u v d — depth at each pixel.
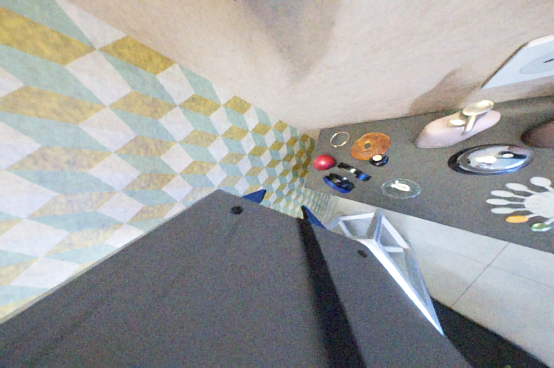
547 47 0.123
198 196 0.317
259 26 0.142
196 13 0.137
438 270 0.767
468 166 0.219
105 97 0.179
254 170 0.419
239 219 0.053
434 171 0.264
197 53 0.190
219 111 0.286
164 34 0.166
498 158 0.191
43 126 0.155
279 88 0.251
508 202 0.205
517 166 0.186
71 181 0.182
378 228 0.613
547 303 0.545
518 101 0.199
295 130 0.499
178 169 0.269
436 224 0.767
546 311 0.546
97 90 0.173
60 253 0.197
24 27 0.132
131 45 0.179
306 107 0.314
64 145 0.169
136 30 0.166
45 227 0.180
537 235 0.192
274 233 0.055
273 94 0.275
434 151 0.264
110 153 0.198
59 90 0.155
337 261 0.058
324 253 0.059
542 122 0.187
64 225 0.190
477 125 0.163
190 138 0.265
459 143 0.241
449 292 0.739
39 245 0.181
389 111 0.284
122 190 0.221
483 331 0.620
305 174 0.683
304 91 0.250
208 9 0.132
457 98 0.216
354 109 0.295
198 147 0.281
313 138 0.614
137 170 0.226
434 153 0.264
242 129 0.340
